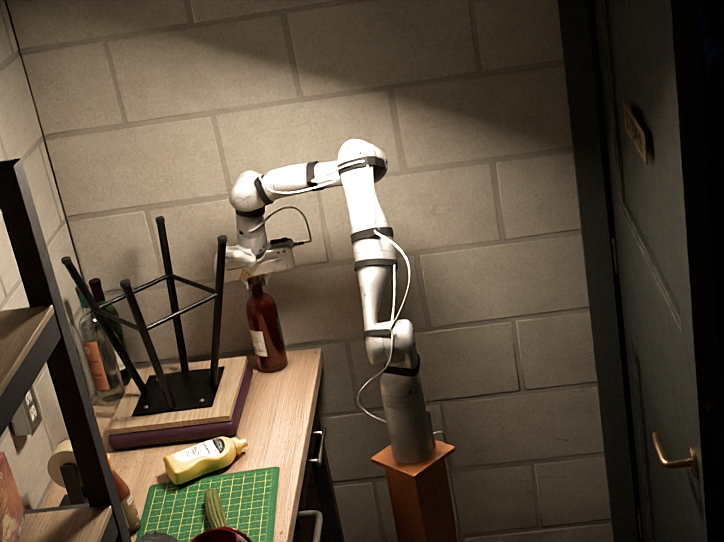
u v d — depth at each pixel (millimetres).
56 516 1988
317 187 2816
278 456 2851
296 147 3130
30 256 1824
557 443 3435
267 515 2634
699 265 2187
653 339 2754
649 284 2694
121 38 3043
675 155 2157
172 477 2805
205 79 3072
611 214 3203
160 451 2961
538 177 3126
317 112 3090
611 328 3264
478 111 3066
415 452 2773
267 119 3104
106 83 3089
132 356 3399
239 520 2634
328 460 3497
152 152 3157
